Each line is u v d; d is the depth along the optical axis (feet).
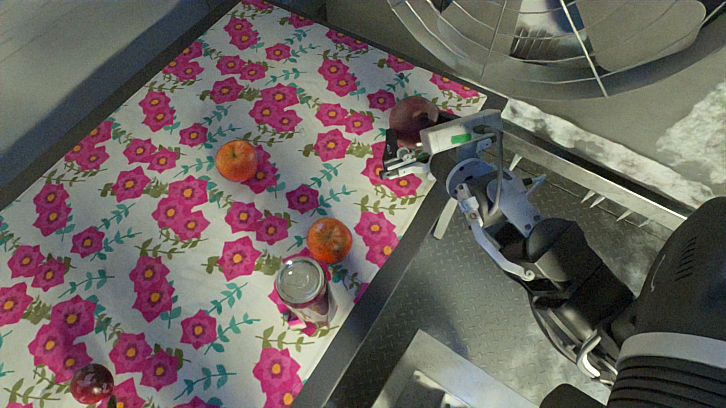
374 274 2.136
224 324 2.028
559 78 3.157
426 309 4.480
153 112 2.695
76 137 2.615
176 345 1.983
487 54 2.993
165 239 2.254
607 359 1.208
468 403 2.653
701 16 2.187
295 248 2.214
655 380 0.587
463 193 1.370
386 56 2.896
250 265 2.173
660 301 0.675
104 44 3.174
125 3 3.152
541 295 1.381
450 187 1.481
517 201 1.273
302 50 2.943
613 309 1.223
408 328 4.388
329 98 2.718
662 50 2.276
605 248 4.771
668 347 0.589
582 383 4.086
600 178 3.370
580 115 3.109
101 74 3.279
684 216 3.396
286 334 1.998
